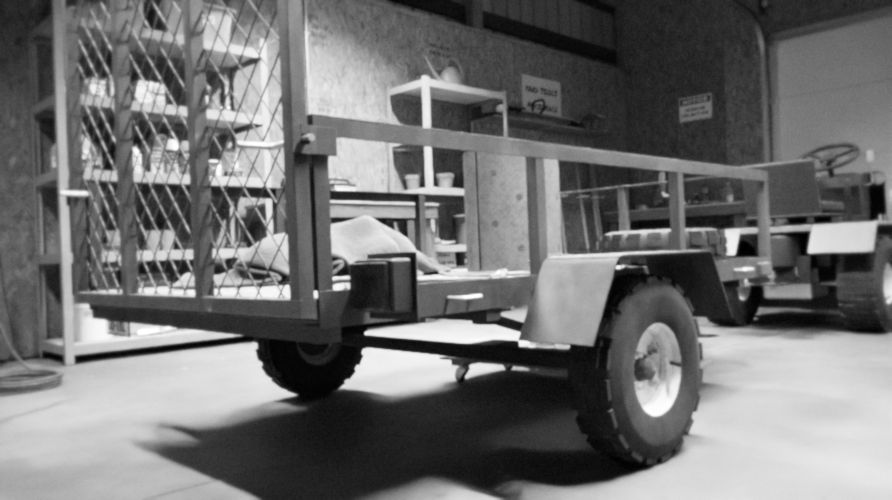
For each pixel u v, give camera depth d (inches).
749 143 280.38
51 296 156.90
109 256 147.11
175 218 176.52
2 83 151.60
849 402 83.97
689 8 296.68
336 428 80.76
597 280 56.64
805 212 149.56
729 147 286.10
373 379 112.14
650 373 63.31
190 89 55.03
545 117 279.12
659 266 72.23
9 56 152.65
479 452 68.85
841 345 129.23
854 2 252.82
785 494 54.26
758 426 74.60
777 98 267.88
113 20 65.80
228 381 115.45
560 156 64.10
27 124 154.64
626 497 54.92
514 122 255.78
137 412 93.75
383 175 222.34
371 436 76.56
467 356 78.85
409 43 231.36
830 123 256.62
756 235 173.18
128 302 65.32
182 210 177.80
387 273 47.01
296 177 45.14
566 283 58.61
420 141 52.50
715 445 68.17
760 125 277.19
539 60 277.56
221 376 120.80
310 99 204.66
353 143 214.72
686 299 66.83
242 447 74.05
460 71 234.85
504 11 272.55
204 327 58.14
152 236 157.81
